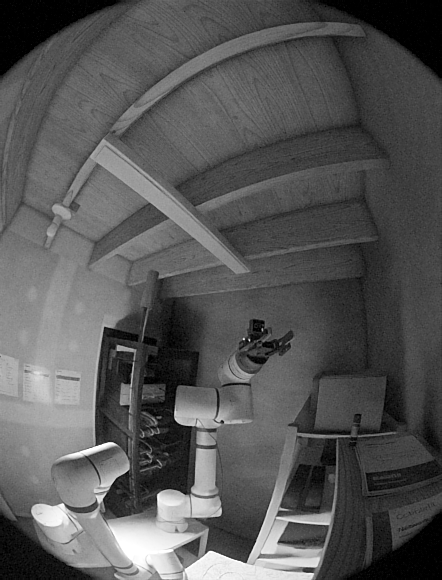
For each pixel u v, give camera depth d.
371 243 0.733
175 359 1.607
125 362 1.266
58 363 0.969
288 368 1.237
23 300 0.795
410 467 0.090
